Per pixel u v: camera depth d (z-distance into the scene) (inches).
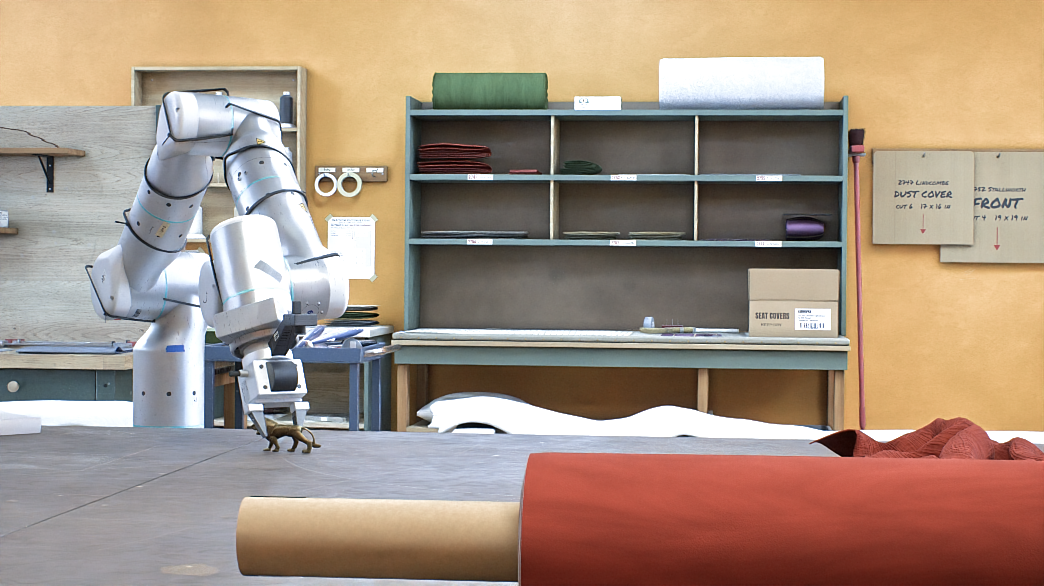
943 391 336.70
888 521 52.28
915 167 334.84
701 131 340.26
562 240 330.42
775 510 52.69
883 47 337.08
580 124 342.53
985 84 335.28
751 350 315.55
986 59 335.21
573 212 342.86
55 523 77.35
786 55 338.89
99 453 105.43
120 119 255.33
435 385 346.30
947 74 335.96
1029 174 333.47
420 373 342.90
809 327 315.43
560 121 342.91
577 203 342.76
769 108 328.20
